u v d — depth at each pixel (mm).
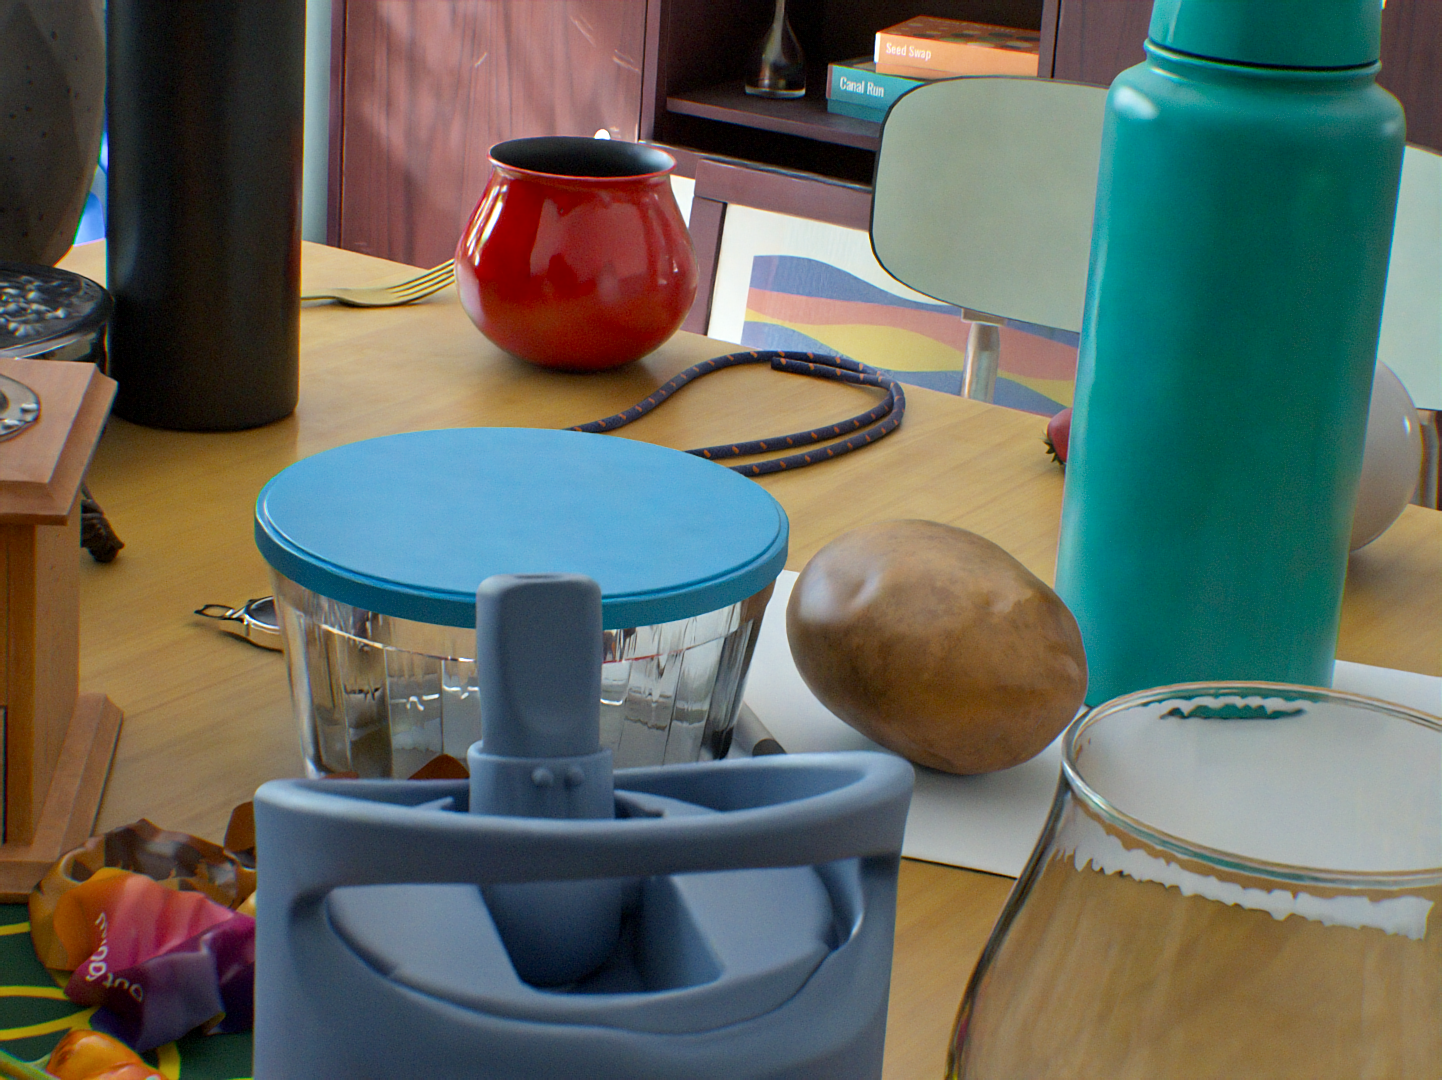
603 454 936
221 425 1192
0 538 791
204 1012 733
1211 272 926
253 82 1155
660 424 1241
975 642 893
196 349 1181
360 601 830
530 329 1273
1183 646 962
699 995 355
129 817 868
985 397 1777
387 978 357
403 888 376
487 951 362
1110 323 953
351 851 344
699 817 340
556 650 390
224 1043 746
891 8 3785
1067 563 988
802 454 1200
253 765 906
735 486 915
